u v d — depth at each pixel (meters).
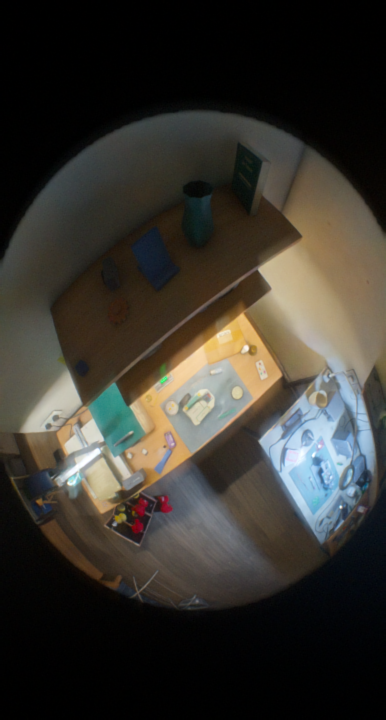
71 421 1.015
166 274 0.405
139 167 0.275
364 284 0.568
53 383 0.665
